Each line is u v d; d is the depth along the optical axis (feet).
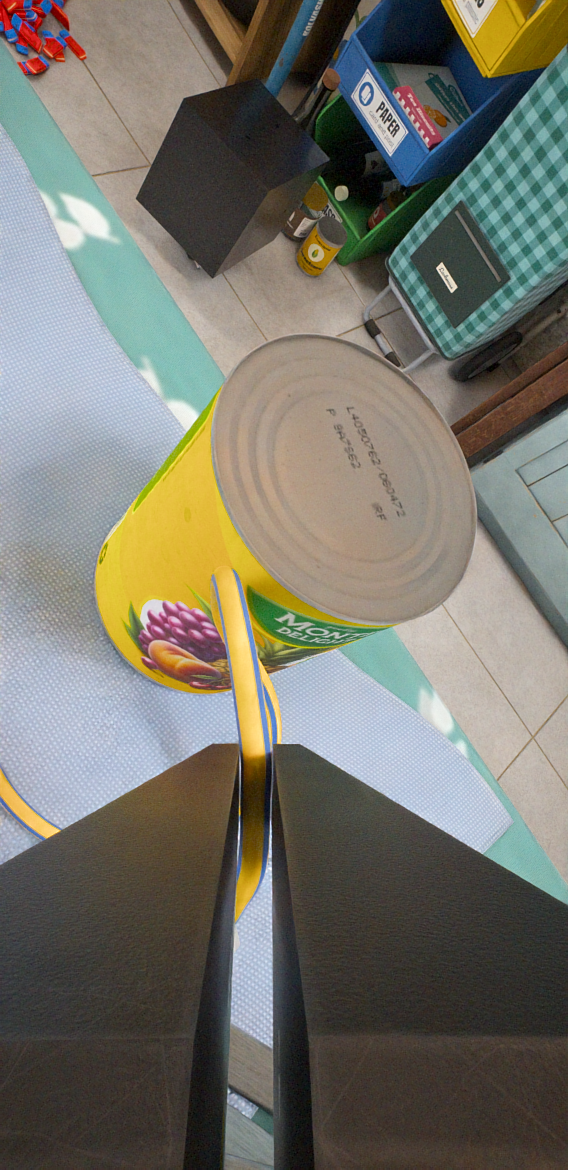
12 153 0.884
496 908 0.171
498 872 0.196
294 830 0.233
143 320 0.906
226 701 0.798
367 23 4.603
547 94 3.895
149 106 5.109
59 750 0.698
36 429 0.789
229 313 4.881
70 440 0.804
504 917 0.165
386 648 0.932
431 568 0.556
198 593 0.563
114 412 0.839
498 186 4.299
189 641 0.633
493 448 5.794
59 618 0.736
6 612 0.713
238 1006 0.704
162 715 0.758
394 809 0.262
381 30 4.760
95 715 0.725
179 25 5.511
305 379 0.552
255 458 0.505
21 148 0.897
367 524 0.536
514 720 4.990
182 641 0.640
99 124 4.836
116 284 0.903
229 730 0.789
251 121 4.200
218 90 4.130
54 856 0.205
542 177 4.093
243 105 4.225
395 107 4.637
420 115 4.655
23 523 0.748
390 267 5.101
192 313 4.726
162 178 4.216
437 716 0.937
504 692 5.028
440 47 5.399
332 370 0.569
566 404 5.504
